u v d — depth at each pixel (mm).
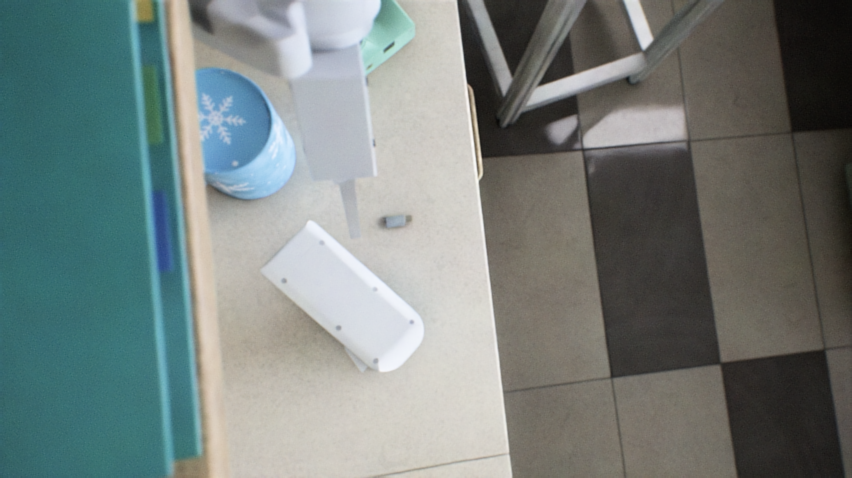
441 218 714
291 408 671
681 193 1739
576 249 1675
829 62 1849
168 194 289
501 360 1616
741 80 1798
